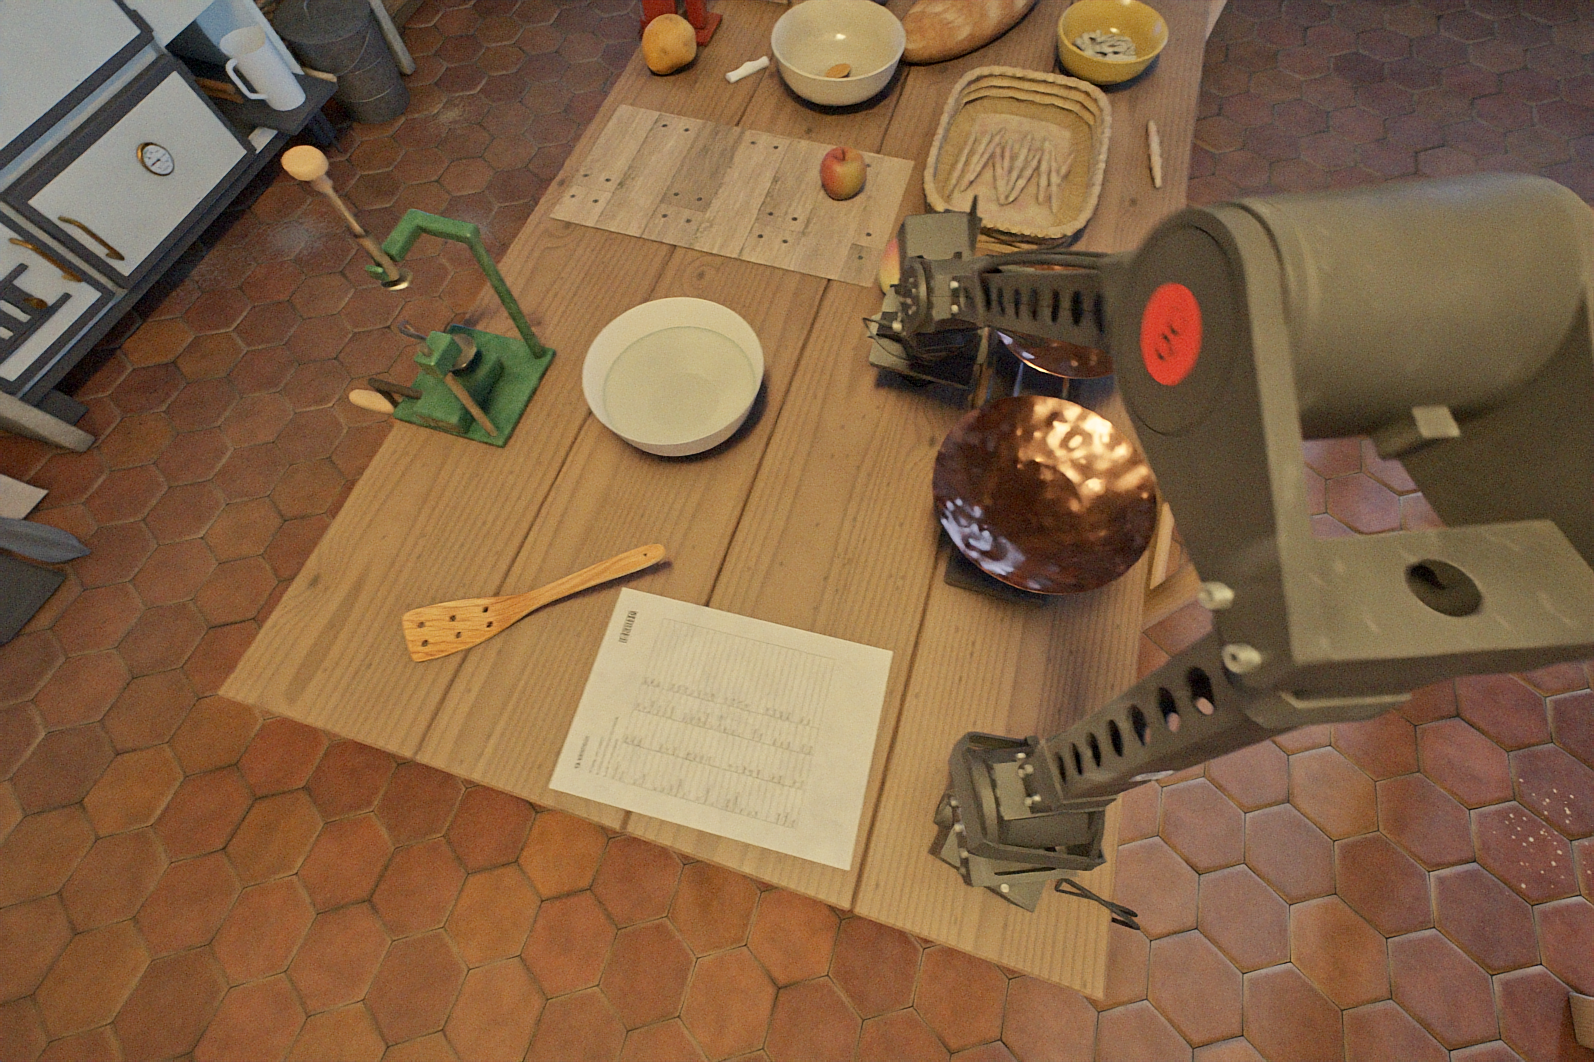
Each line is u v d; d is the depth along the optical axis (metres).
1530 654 0.166
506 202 2.038
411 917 1.267
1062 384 0.747
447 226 0.661
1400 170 2.027
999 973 1.217
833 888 0.603
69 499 1.639
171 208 1.749
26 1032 1.215
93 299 1.650
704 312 0.786
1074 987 0.571
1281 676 0.167
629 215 0.947
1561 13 2.291
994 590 0.695
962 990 1.206
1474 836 1.304
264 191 2.064
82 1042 1.206
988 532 0.605
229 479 1.657
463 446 0.798
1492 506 0.188
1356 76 2.202
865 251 0.913
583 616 0.711
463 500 0.769
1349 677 0.174
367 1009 1.215
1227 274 0.170
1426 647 0.159
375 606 0.718
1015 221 0.917
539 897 1.286
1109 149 0.992
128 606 1.526
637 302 0.885
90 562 1.571
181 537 1.595
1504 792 1.331
